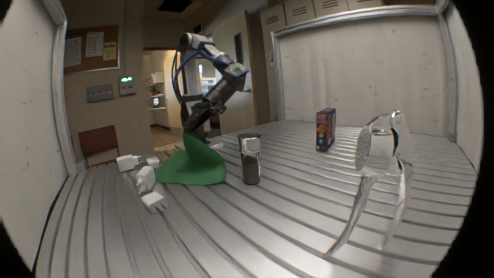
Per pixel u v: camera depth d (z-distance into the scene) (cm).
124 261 16.0
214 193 38.2
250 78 214.6
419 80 44.3
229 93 48.1
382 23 52.4
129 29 155.6
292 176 40.3
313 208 26.9
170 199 34.0
